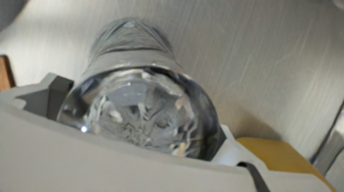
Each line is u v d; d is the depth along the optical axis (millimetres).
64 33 199
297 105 301
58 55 206
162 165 61
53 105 88
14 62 194
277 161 234
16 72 199
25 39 189
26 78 205
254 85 269
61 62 209
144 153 63
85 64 216
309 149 356
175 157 68
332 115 338
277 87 279
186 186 57
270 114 294
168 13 215
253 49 250
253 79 265
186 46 232
